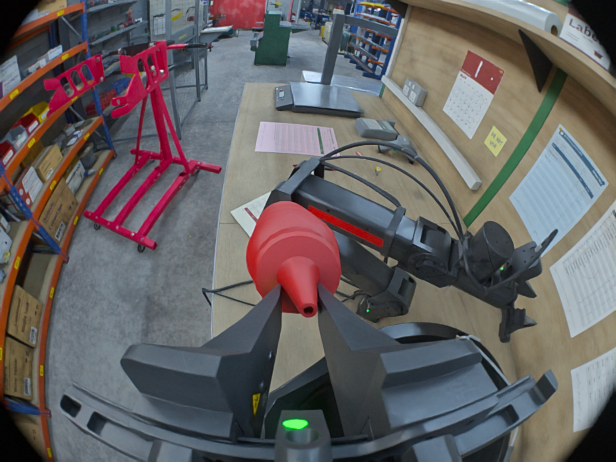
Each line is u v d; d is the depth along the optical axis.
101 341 1.019
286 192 0.335
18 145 0.614
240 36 6.188
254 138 0.850
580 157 0.270
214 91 3.032
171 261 1.456
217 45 5.151
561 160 0.336
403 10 0.818
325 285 0.127
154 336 1.147
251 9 5.112
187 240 1.570
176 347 0.052
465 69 0.622
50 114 0.793
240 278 0.530
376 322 0.502
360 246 0.431
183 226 1.631
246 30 7.219
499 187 0.582
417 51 0.875
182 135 2.287
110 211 1.592
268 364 0.087
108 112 1.795
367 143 0.299
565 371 0.251
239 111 0.968
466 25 0.525
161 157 1.757
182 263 1.464
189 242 1.564
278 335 0.105
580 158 0.271
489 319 0.535
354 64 4.974
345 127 0.991
